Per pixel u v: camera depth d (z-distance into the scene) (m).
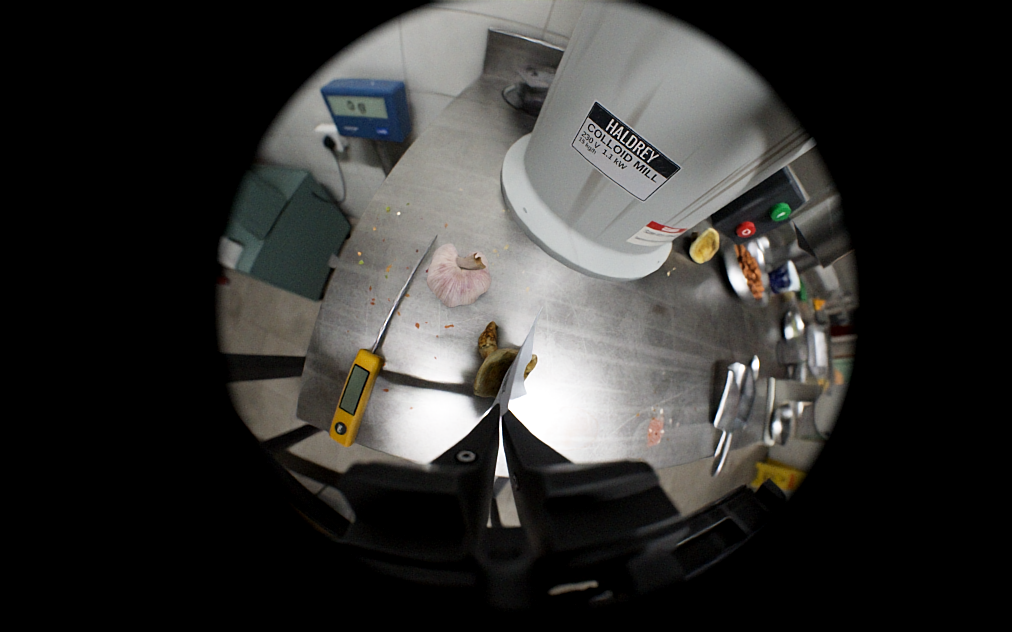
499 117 0.282
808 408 0.229
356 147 0.514
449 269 0.170
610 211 0.177
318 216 0.649
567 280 0.241
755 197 0.142
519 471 0.061
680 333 0.273
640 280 0.271
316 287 0.758
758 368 0.330
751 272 0.309
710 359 0.283
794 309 0.410
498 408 0.103
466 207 0.228
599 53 0.083
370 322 0.175
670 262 0.299
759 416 0.305
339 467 0.673
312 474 0.606
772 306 0.413
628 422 0.222
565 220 0.215
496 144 0.264
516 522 0.840
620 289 0.258
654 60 0.067
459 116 0.262
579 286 0.243
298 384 0.707
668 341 0.263
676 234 0.197
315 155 0.520
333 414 0.143
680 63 0.061
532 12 0.194
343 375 0.155
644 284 0.272
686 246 0.323
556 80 0.130
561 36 0.232
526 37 0.234
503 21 0.212
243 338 0.626
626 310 0.254
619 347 0.240
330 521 0.104
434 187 0.223
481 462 0.057
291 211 0.497
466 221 0.225
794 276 0.380
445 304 0.180
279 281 0.525
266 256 0.441
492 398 0.191
